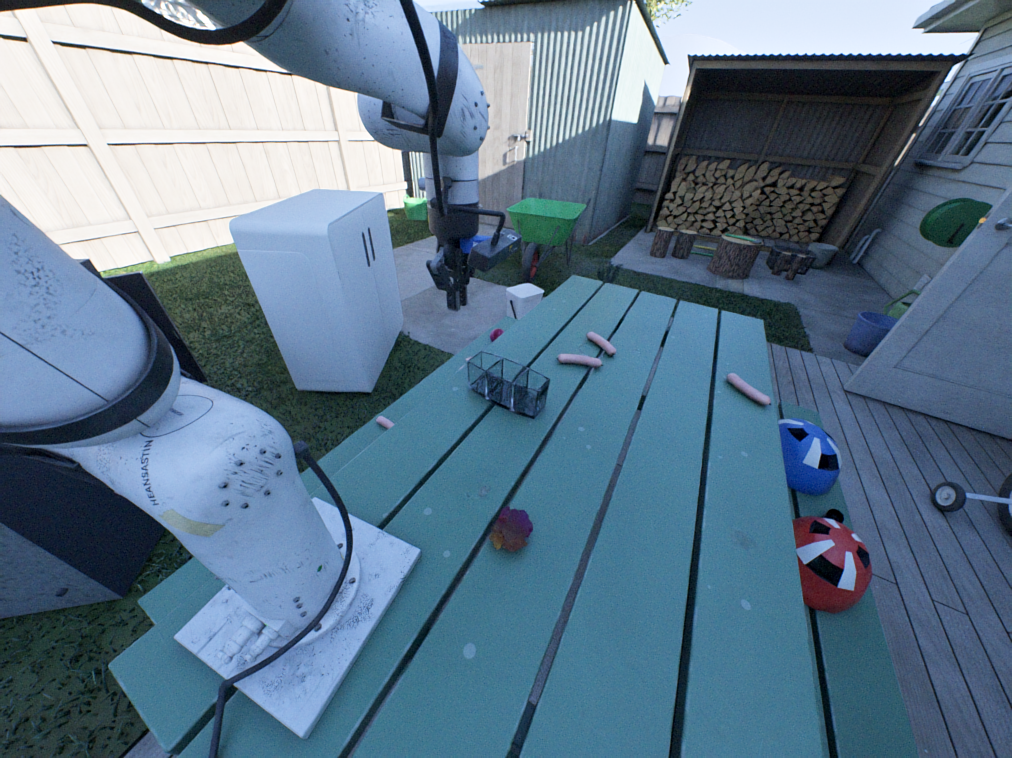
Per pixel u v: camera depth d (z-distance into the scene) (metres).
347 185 4.519
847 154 4.425
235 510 0.249
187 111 3.006
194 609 0.416
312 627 0.361
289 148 3.798
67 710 0.817
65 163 2.522
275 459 0.267
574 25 3.363
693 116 4.977
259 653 0.353
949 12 3.455
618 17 3.174
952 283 1.623
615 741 0.345
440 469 0.604
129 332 0.182
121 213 2.865
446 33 0.277
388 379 1.932
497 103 4.045
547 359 0.905
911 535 1.322
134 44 2.590
